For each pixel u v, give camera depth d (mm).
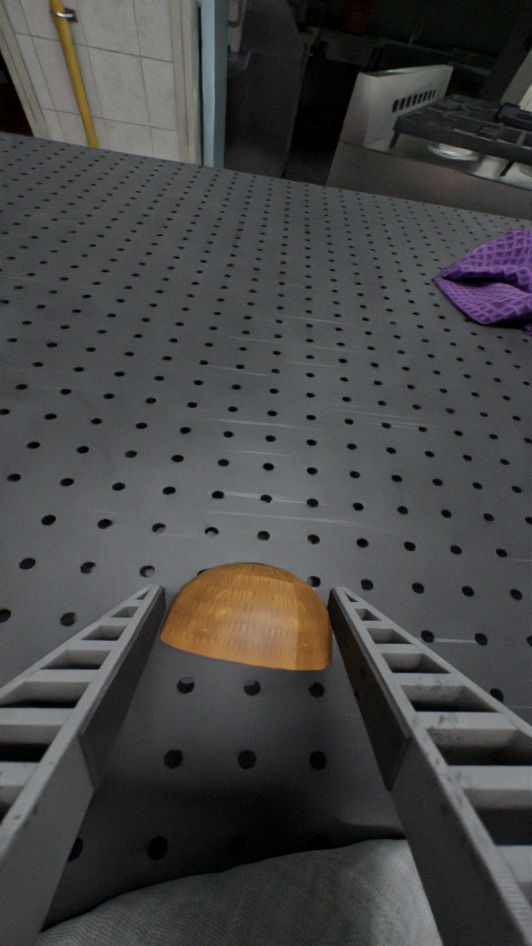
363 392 211
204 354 213
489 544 159
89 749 55
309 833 97
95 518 143
